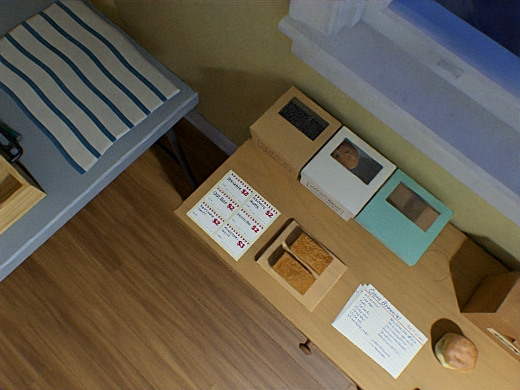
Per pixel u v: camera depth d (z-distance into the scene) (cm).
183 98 91.2
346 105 79.5
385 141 79.2
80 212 157.8
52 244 153.4
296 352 143.8
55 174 84.6
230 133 149.4
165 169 164.3
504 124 62.0
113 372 140.1
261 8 75.4
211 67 114.5
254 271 78.5
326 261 76.3
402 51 65.7
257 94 105.9
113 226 156.3
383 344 74.7
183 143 168.2
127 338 143.7
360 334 75.1
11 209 77.4
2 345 141.8
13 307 145.9
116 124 88.1
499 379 73.6
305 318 76.0
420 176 79.6
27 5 98.1
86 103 89.7
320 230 81.5
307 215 82.4
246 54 93.5
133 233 155.6
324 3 60.7
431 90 63.6
